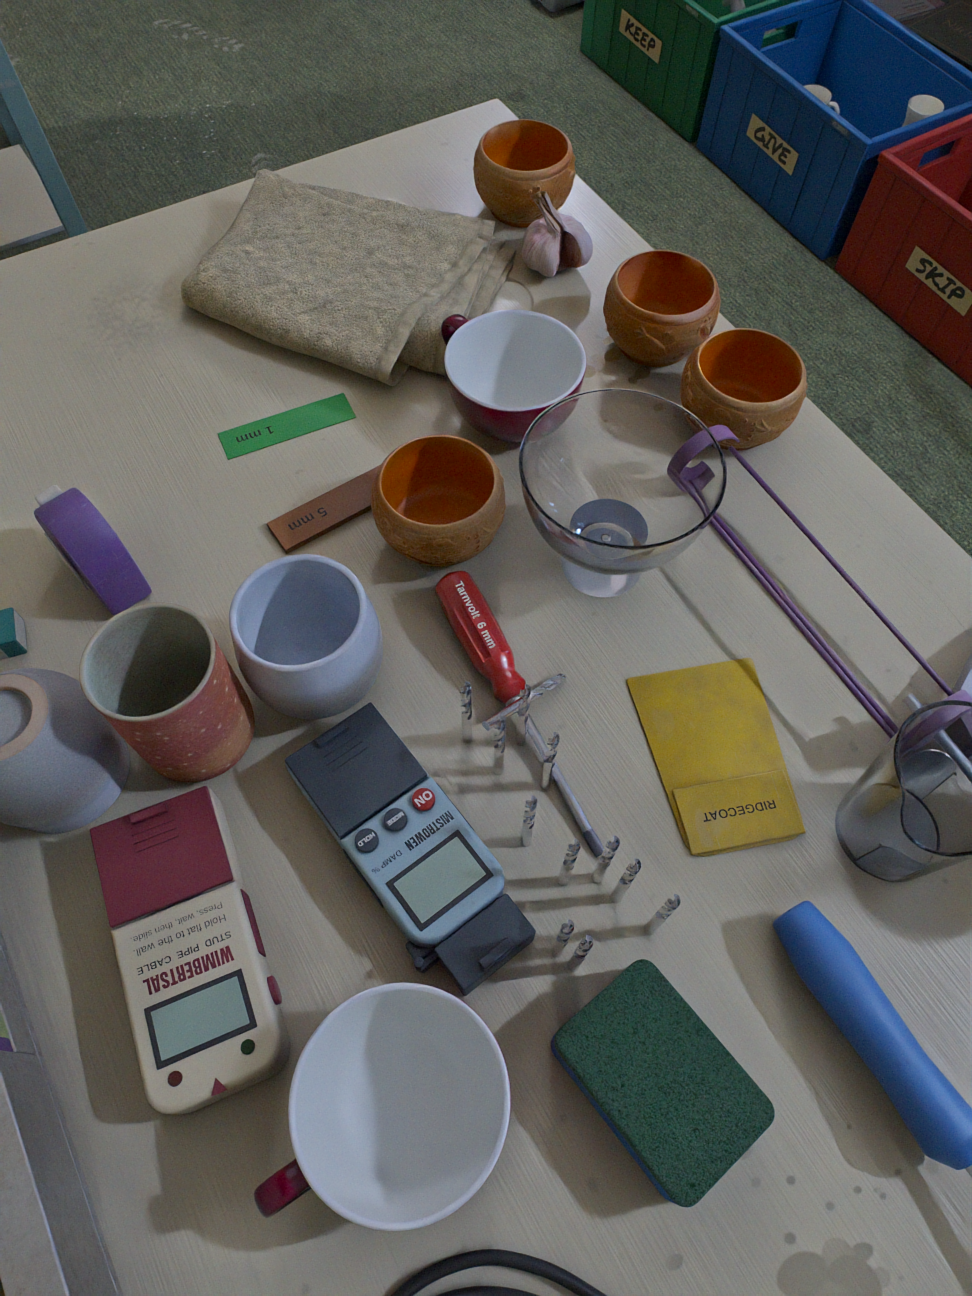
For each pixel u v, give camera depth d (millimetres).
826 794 505
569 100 2230
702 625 557
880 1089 432
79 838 483
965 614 565
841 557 584
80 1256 367
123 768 490
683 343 627
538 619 556
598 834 491
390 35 2358
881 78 1997
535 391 640
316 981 451
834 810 500
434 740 516
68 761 438
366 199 717
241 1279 391
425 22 2392
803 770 512
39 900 467
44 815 447
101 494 597
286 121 2162
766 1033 444
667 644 550
